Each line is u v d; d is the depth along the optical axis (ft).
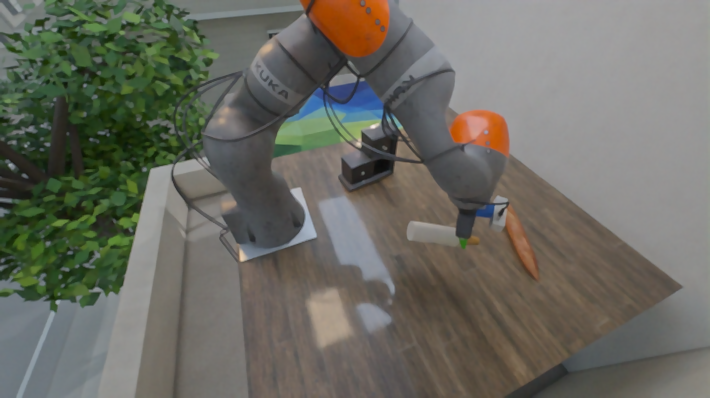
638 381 2.758
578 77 3.129
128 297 4.388
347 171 3.327
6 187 10.727
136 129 16.420
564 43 3.167
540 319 2.299
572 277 2.571
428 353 2.119
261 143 1.988
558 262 2.685
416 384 1.977
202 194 7.278
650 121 2.646
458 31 4.665
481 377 2.006
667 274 2.591
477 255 2.743
